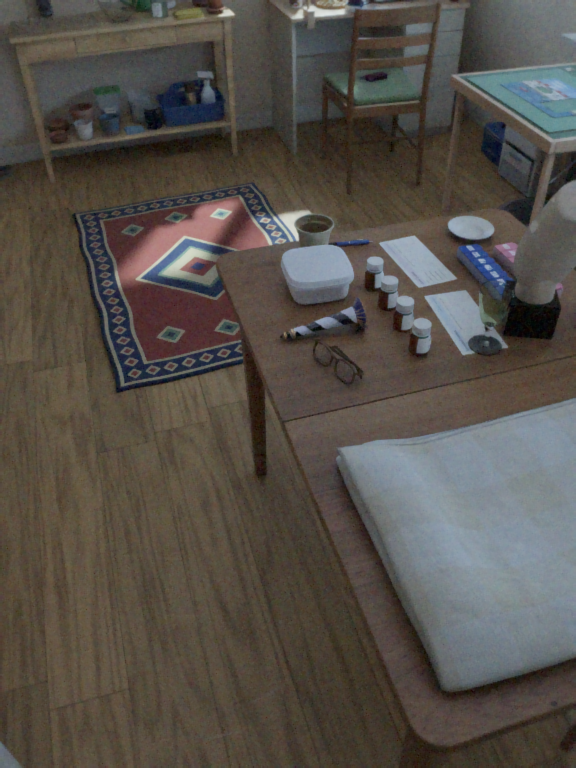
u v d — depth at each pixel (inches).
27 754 59.26
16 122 147.26
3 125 146.84
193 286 113.37
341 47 155.07
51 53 127.32
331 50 154.88
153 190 140.49
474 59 159.55
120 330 104.59
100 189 141.52
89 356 100.69
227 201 135.47
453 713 33.06
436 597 35.19
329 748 59.38
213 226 128.20
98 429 89.43
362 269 62.80
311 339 55.26
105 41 128.69
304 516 78.41
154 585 72.03
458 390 50.43
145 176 145.57
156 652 66.42
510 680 34.21
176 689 63.63
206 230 127.14
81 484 82.53
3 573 73.33
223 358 99.09
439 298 59.15
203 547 75.52
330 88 135.53
